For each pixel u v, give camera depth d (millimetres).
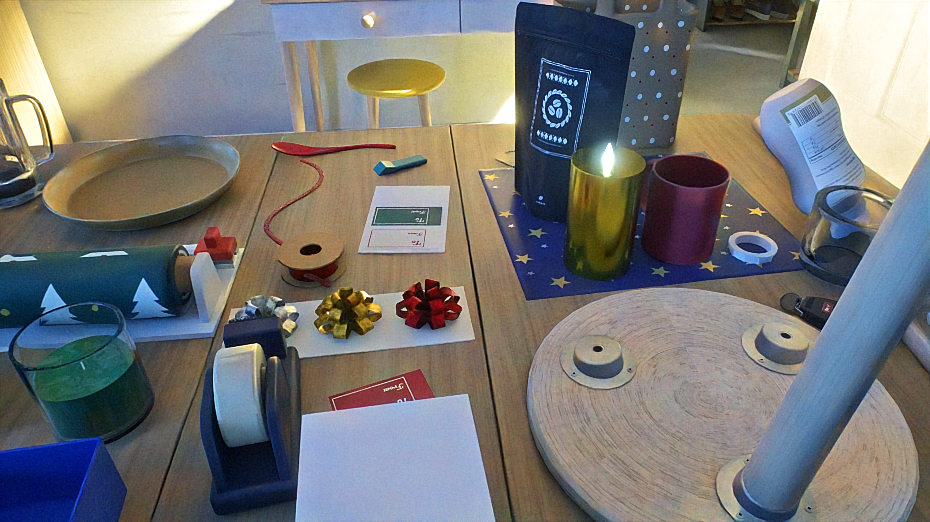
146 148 950
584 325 608
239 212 831
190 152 955
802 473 403
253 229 797
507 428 539
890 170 2242
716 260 734
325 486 403
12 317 605
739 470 472
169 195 856
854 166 732
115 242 777
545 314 659
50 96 2367
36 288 600
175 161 939
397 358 608
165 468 510
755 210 823
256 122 2571
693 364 564
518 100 798
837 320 337
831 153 721
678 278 706
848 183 726
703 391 538
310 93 2526
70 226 808
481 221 807
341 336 614
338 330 616
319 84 2444
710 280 704
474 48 2487
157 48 2379
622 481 467
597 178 636
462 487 402
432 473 410
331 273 714
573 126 738
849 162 729
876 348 327
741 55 3646
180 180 890
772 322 609
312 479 408
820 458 393
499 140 1002
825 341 348
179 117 2531
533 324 646
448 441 431
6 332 635
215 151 943
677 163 740
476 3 1862
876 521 440
